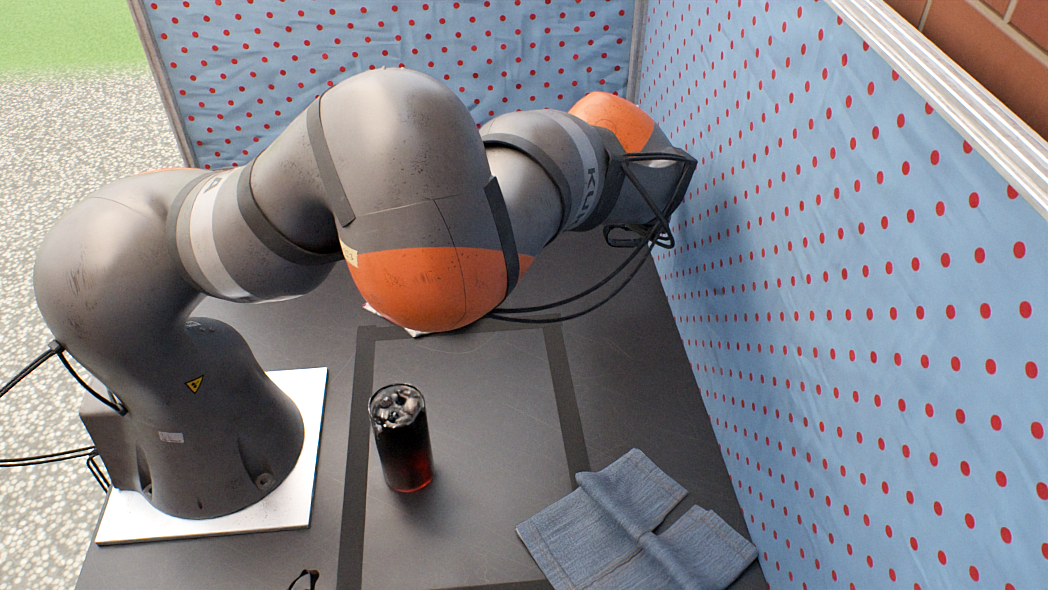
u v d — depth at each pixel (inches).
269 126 56.38
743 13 35.19
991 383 19.87
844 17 24.60
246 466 40.02
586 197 30.35
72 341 31.13
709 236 42.68
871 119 24.87
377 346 49.71
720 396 42.75
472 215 23.42
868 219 25.54
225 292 28.13
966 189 20.34
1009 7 24.11
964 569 21.52
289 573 38.00
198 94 54.08
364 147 22.62
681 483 41.79
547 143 28.72
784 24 30.90
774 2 31.69
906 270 23.49
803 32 29.26
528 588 37.35
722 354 41.89
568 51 54.76
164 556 38.68
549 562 38.22
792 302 32.18
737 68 36.49
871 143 24.98
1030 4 23.16
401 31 52.51
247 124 56.08
